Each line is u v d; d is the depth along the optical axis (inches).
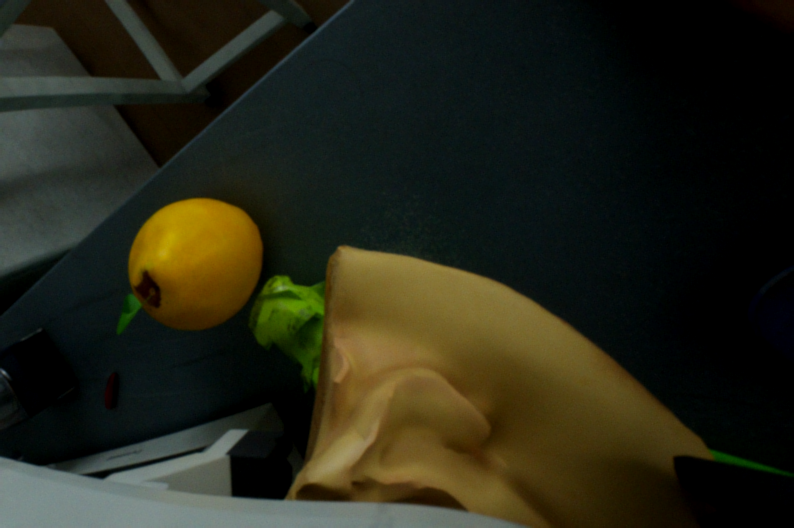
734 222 7.66
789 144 7.29
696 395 8.47
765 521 2.14
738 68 7.28
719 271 7.87
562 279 8.89
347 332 3.36
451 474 2.58
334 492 2.55
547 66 8.16
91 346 19.74
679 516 2.43
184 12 48.54
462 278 2.94
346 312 3.36
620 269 8.38
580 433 2.52
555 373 2.57
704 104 7.47
